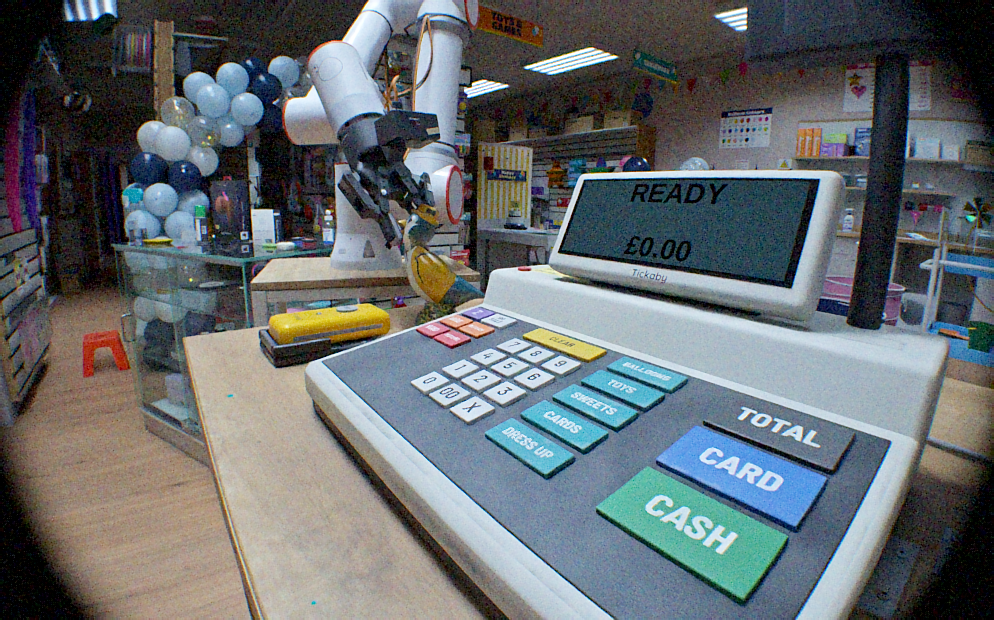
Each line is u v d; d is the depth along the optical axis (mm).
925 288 3873
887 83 226
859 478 171
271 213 1712
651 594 139
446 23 878
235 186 1807
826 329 252
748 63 285
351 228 902
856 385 212
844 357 218
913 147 3802
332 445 308
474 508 188
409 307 709
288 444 306
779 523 157
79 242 5294
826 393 222
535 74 6602
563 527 172
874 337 237
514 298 417
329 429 330
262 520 229
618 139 6522
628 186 357
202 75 2652
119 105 7875
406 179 609
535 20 4528
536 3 4102
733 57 5063
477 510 187
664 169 6027
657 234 325
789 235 257
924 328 1646
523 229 5365
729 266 279
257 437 313
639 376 271
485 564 168
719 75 5256
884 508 156
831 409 218
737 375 259
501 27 3784
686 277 300
